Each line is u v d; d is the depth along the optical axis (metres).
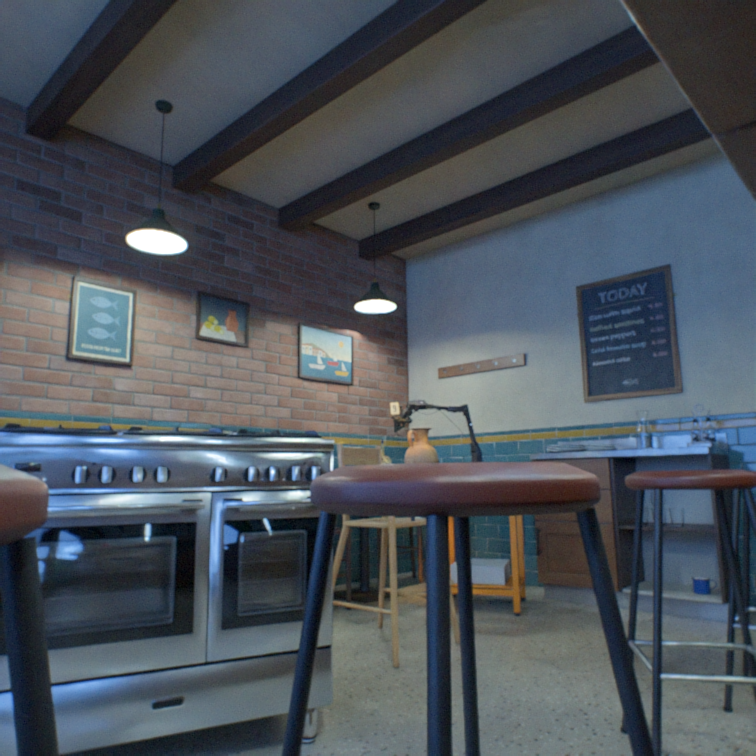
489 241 4.726
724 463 3.322
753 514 1.498
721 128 0.503
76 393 3.121
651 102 3.138
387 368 4.961
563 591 3.655
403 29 2.408
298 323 4.304
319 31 2.613
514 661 2.446
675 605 3.220
